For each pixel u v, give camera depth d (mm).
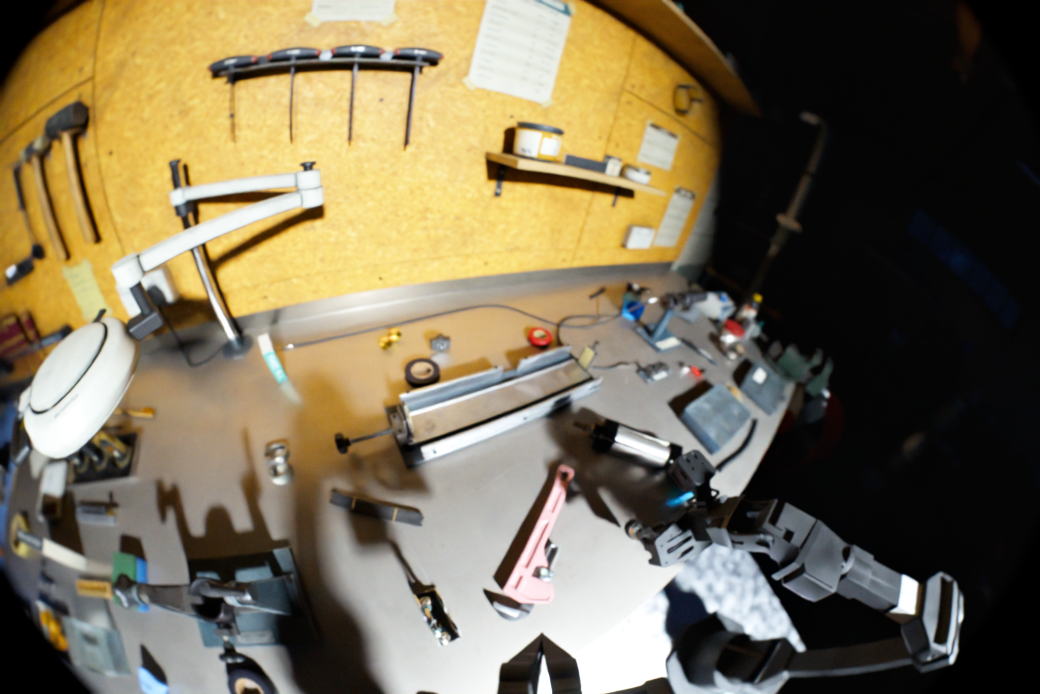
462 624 225
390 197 545
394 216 578
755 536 162
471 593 264
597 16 402
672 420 566
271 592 156
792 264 2955
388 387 522
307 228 489
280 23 192
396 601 234
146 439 246
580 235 903
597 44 464
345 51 277
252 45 193
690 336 871
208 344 474
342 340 595
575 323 807
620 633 270
